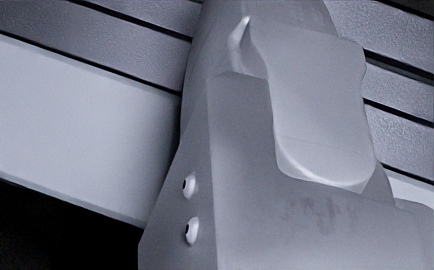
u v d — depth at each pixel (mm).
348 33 273
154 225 133
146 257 133
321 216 113
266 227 110
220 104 121
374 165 122
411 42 273
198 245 112
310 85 128
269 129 121
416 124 272
